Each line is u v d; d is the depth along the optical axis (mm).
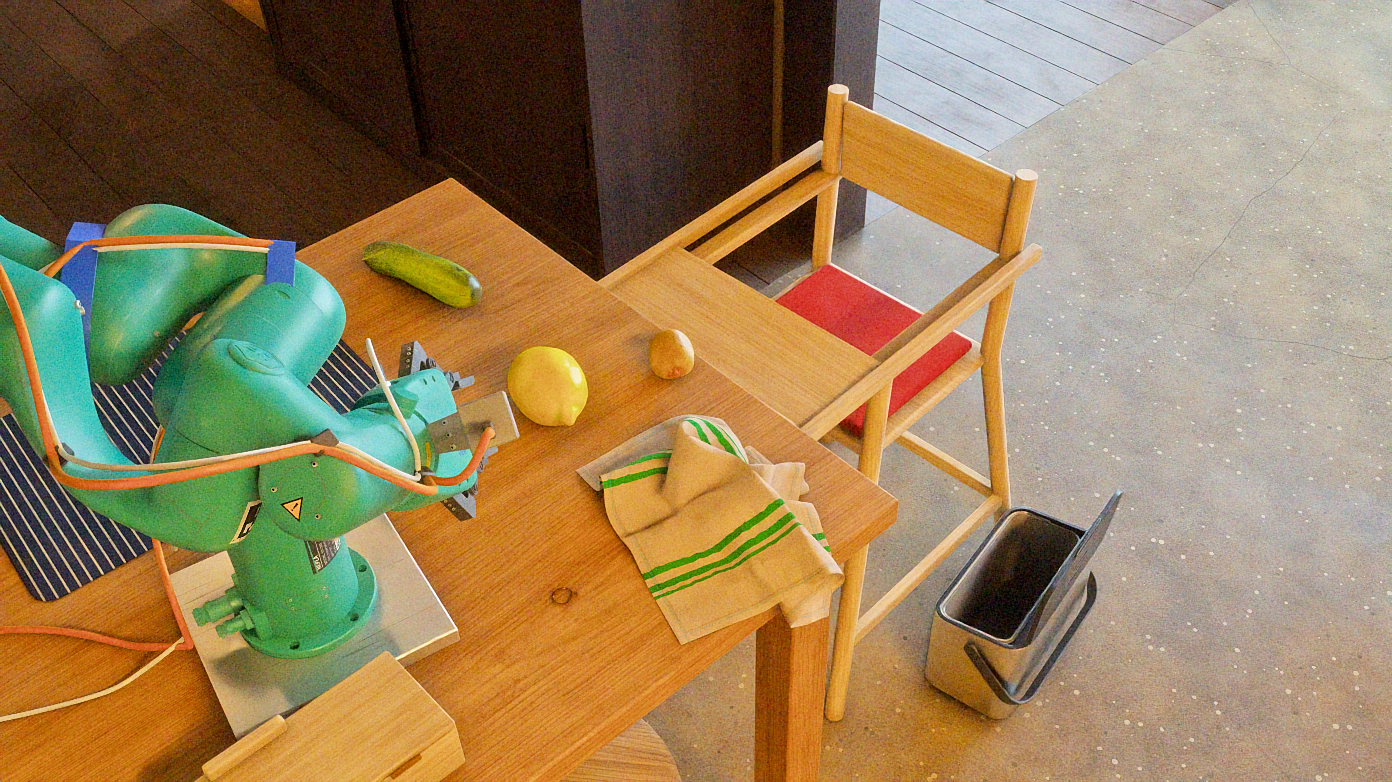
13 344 857
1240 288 2653
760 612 1215
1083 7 3494
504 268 1586
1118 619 2082
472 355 1476
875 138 1806
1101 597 2113
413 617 1197
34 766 1115
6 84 3353
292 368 1023
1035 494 2273
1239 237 2772
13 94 3310
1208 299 2631
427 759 1069
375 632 1186
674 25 2352
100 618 1226
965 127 3092
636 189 2501
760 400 1416
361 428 899
